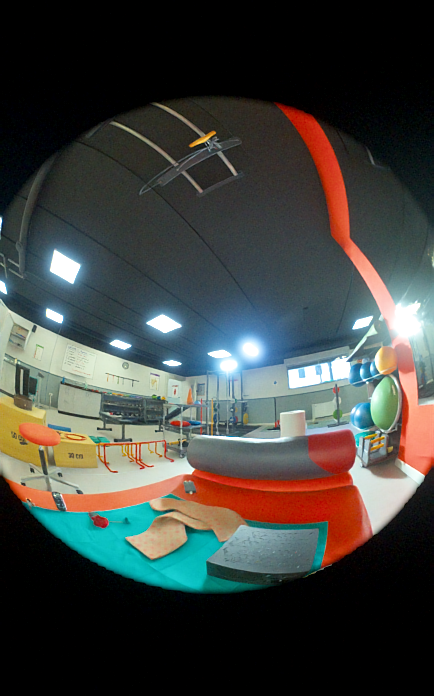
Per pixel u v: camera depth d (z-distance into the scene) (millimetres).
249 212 1337
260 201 1179
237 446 443
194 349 5553
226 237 1703
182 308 3233
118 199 996
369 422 950
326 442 311
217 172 877
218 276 2389
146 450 1989
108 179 686
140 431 3379
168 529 124
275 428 4137
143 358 6120
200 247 1819
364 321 2801
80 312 3062
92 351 4238
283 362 5656
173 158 671
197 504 236
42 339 2642
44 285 1839
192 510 203
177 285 2572
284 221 1376
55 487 283
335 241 1426
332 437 315
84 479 627
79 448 871
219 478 428
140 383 5720
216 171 865
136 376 5636
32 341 2300
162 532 112
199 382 7531
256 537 84
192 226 1542
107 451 1495
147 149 485
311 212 1151
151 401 5951
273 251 1851
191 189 1069
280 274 2255
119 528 88
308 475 281
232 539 86
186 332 4298
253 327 3996
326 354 4761
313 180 732
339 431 326
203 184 1018
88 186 640
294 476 301
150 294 2755
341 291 2369
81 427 2170
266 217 1371
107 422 3540
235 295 2835
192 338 4672
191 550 78
